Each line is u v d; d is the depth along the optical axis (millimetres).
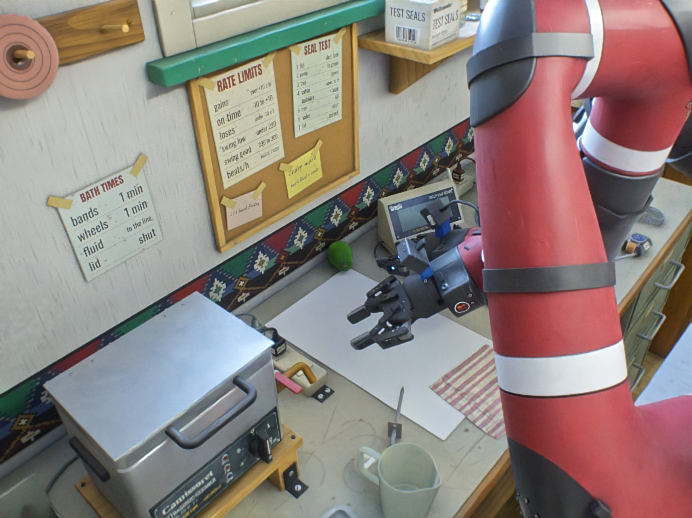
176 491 735
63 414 728
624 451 466
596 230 479
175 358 758
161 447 687
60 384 727
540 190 464
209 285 1158
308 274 1367
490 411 1035
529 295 473
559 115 464
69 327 953
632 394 2177
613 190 627
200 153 1012
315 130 1204
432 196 1416
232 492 828
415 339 1185
